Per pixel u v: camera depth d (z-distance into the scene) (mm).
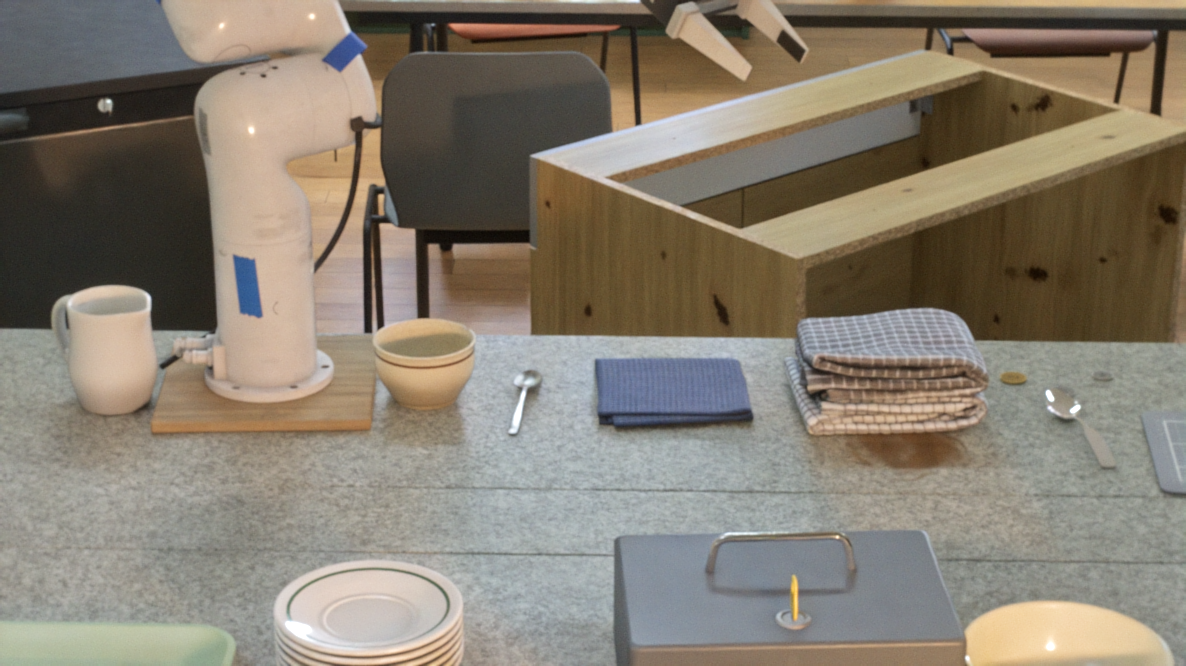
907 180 3334
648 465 2300
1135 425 2384
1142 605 2059
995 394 2449
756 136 3516
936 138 3915
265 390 2398
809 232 3150
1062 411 2407
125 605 2053
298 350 2407
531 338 2575
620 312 3359
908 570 1921
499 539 2163
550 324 3486
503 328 4933
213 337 2445
